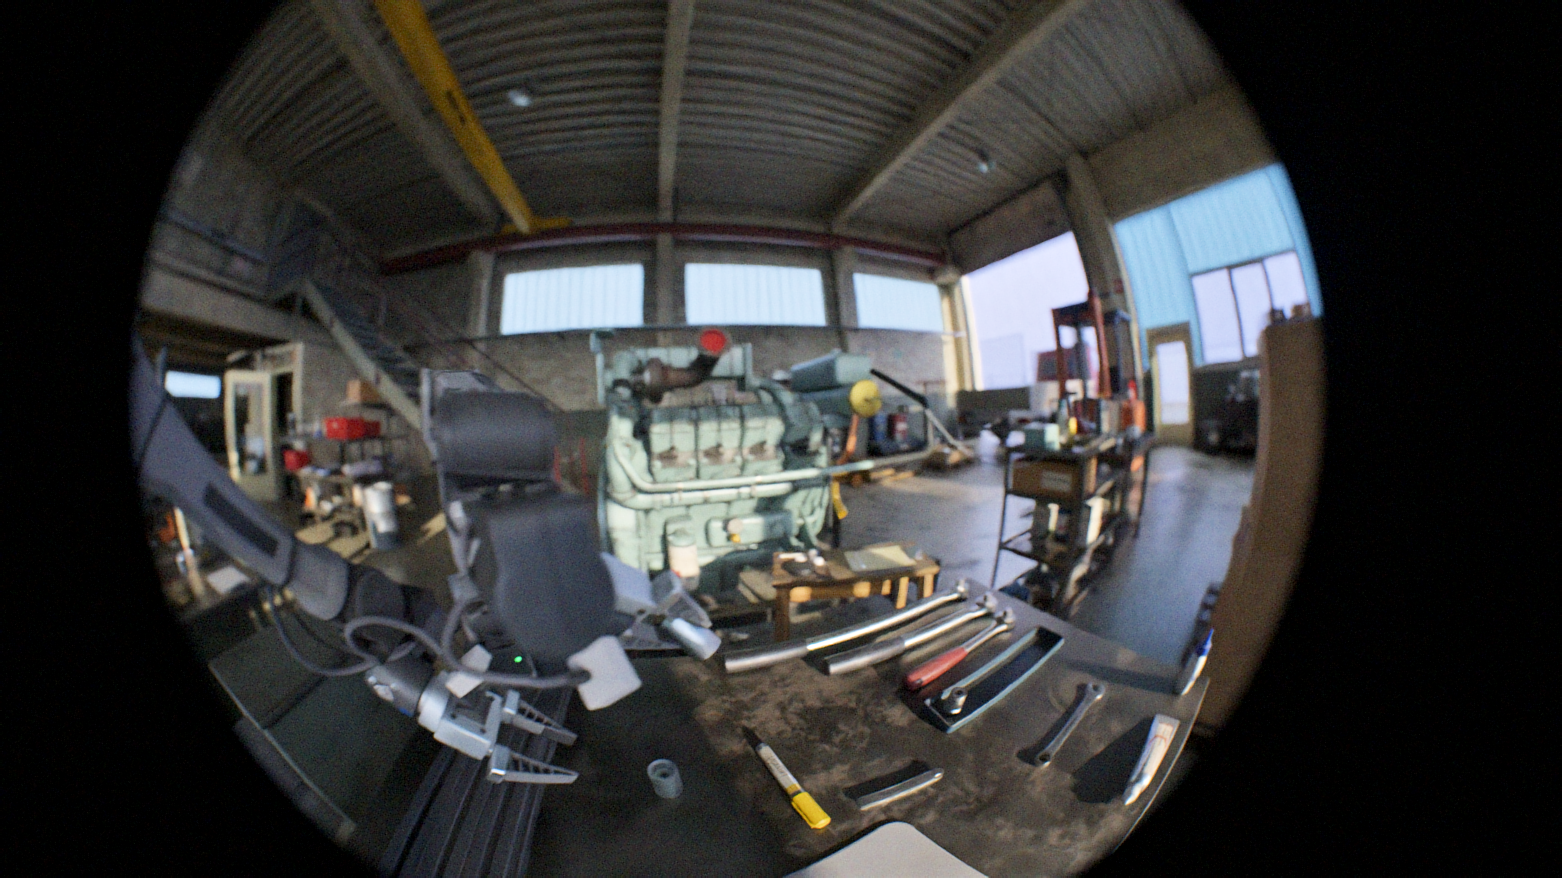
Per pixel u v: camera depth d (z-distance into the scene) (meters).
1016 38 1.548
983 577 1.689
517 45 2.213
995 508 2.828
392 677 0.111
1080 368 2.509
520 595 0.104
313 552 0.086
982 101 3.153
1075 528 0.834
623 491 1.046
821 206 7.347
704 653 0.242
